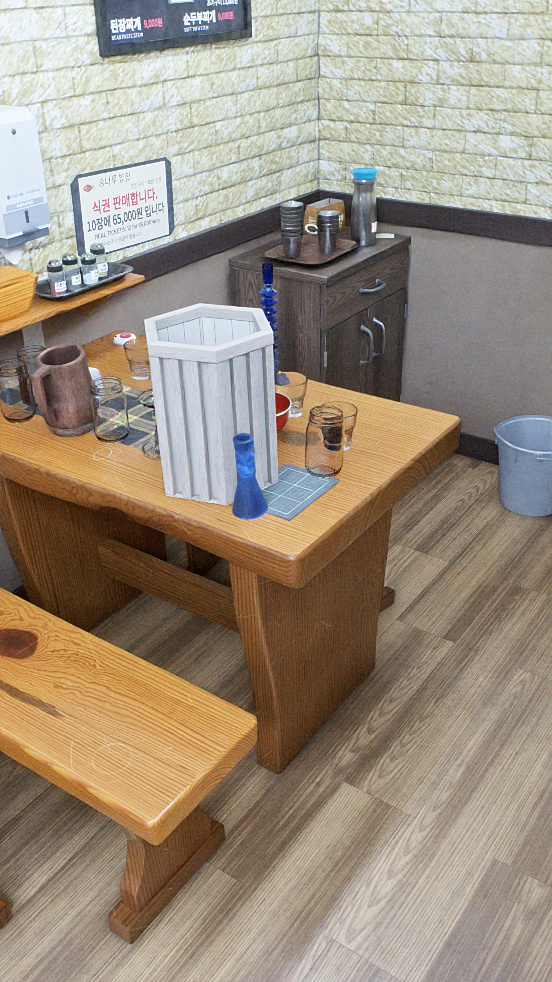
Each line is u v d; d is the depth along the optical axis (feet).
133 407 7.160
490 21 9.068
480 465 11.173
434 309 10.796
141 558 8.092
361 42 9.918
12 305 6.978
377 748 7.239
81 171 7.931
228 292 10.120
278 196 10.393
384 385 10.998
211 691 7.839
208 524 5.670
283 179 10.381
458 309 10.615
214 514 5.770
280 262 9.645
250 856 6.398
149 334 5.580
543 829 6.544
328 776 7.004
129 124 8.238
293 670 6.702
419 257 10.618
